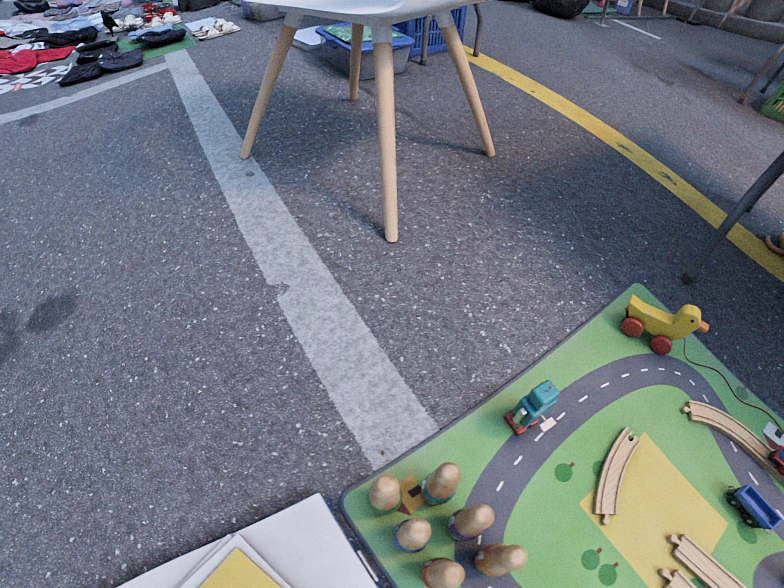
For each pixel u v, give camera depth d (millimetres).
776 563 467
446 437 617
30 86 1633
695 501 524
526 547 502
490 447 606
